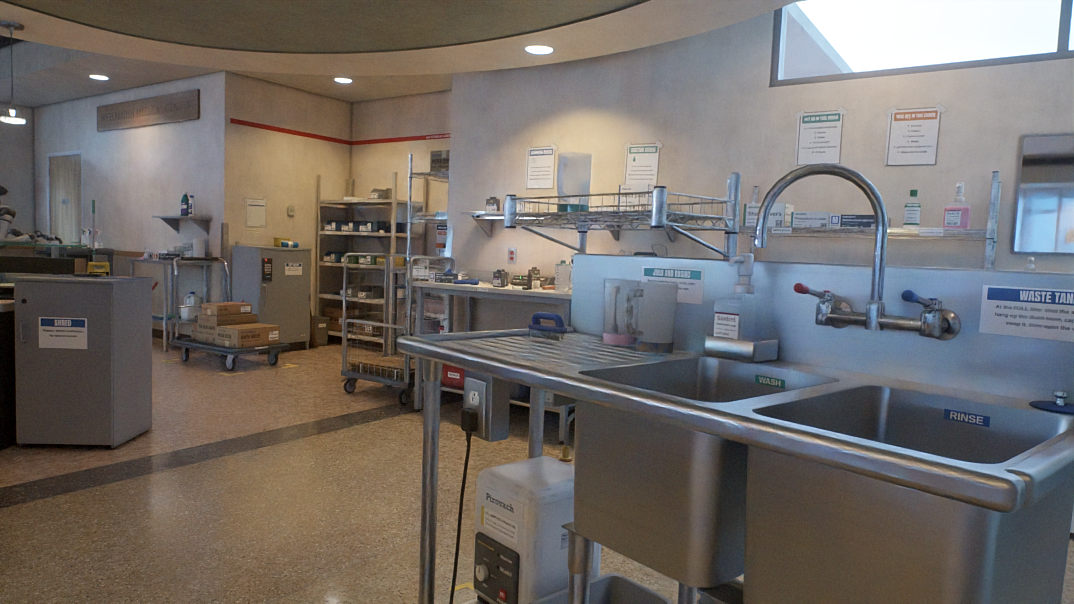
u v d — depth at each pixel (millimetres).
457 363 1499
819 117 3847
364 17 3831
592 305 2007
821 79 3860
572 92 4726
